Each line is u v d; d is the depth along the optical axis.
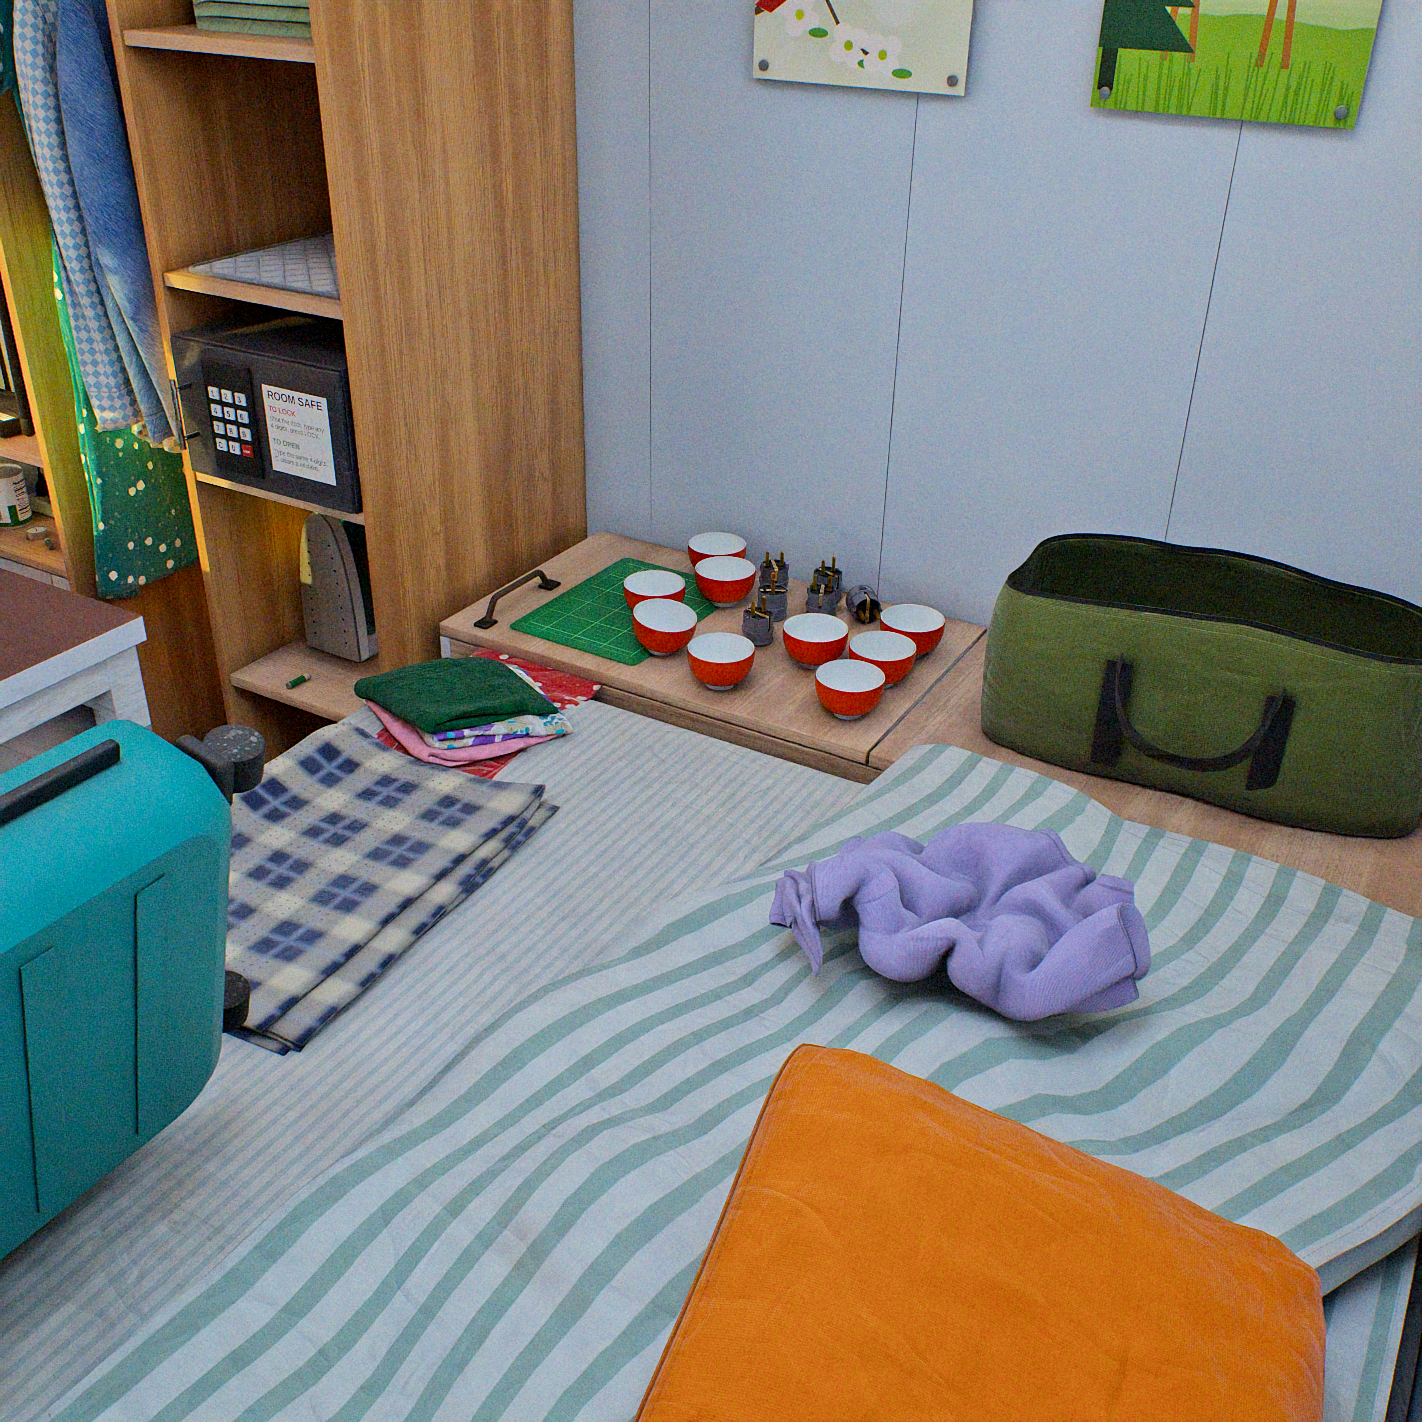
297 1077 1.325
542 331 2.182
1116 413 1.899
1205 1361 0.855
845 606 2.174
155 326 2.063
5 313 2.234
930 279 1.950
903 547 2.144
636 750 1.837
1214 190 1.726
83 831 0.895
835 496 2.166
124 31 1.833
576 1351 0.907
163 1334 0.960
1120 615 1.670
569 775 1.783
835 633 2.019
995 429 1.993
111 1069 1.000
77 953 0.904
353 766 1.747
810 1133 0.924
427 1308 0.961
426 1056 1.352
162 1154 1.243
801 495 2.195
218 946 1.049
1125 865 1.475
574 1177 1.031
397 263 1.875
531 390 2.197
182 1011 1.044
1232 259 1.749
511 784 1.723
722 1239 0.884
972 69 1.808
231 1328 0.960
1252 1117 1.168
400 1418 0.900
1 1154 0.937
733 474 2.242
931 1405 0.803
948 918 1.164
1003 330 1.929
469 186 1.956
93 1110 1.006
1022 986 1.135
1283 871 1.522
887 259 1.969
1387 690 1.565
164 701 2.615
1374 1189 1.099
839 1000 1.226
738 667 1.900
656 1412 0.800
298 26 1.784
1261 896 1.420
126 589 2.362
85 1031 0.952
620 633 2.075
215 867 0.991
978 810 1.543
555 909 1.549
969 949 1.136
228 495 2.190
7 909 0.844
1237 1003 1.273
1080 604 1.688
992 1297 0.853
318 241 2.142
